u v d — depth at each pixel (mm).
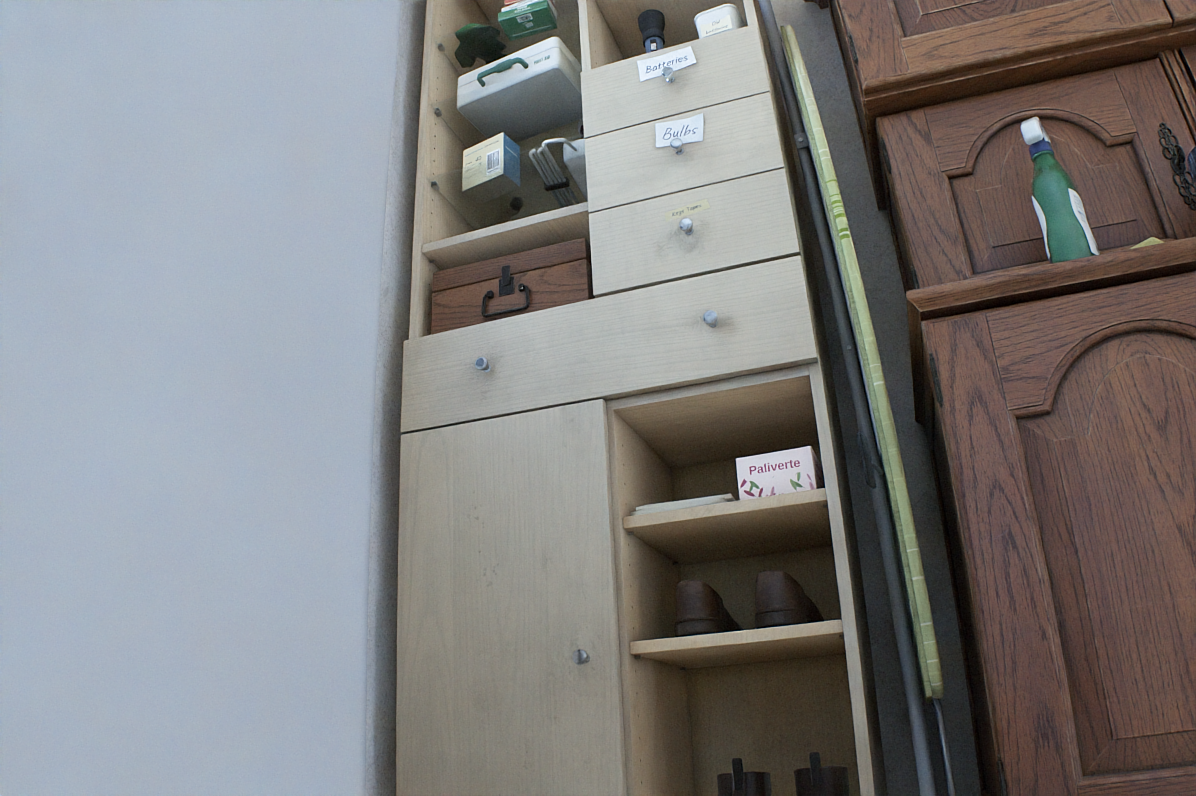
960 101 1406
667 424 1494
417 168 1760
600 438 1389
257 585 180
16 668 123
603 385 1419
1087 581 962
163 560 156
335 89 242
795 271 1362
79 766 130
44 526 133
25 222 138
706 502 1340
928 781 1087
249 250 196
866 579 1528
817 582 1547
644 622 1385
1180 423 977
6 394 131
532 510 1391
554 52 1755
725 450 1633
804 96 1459
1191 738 870
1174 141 1248
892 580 1232
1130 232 1240
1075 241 1116
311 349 213
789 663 1518
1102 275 1062
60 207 146
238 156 197
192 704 156
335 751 193
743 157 1466
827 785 1156
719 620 1311
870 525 1557
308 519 200
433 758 1310
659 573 1513
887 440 1178
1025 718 937
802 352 1314
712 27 1629
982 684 1035
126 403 155
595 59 1732
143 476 156
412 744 1330
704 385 1377
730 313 1379
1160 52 1302
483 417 1481
